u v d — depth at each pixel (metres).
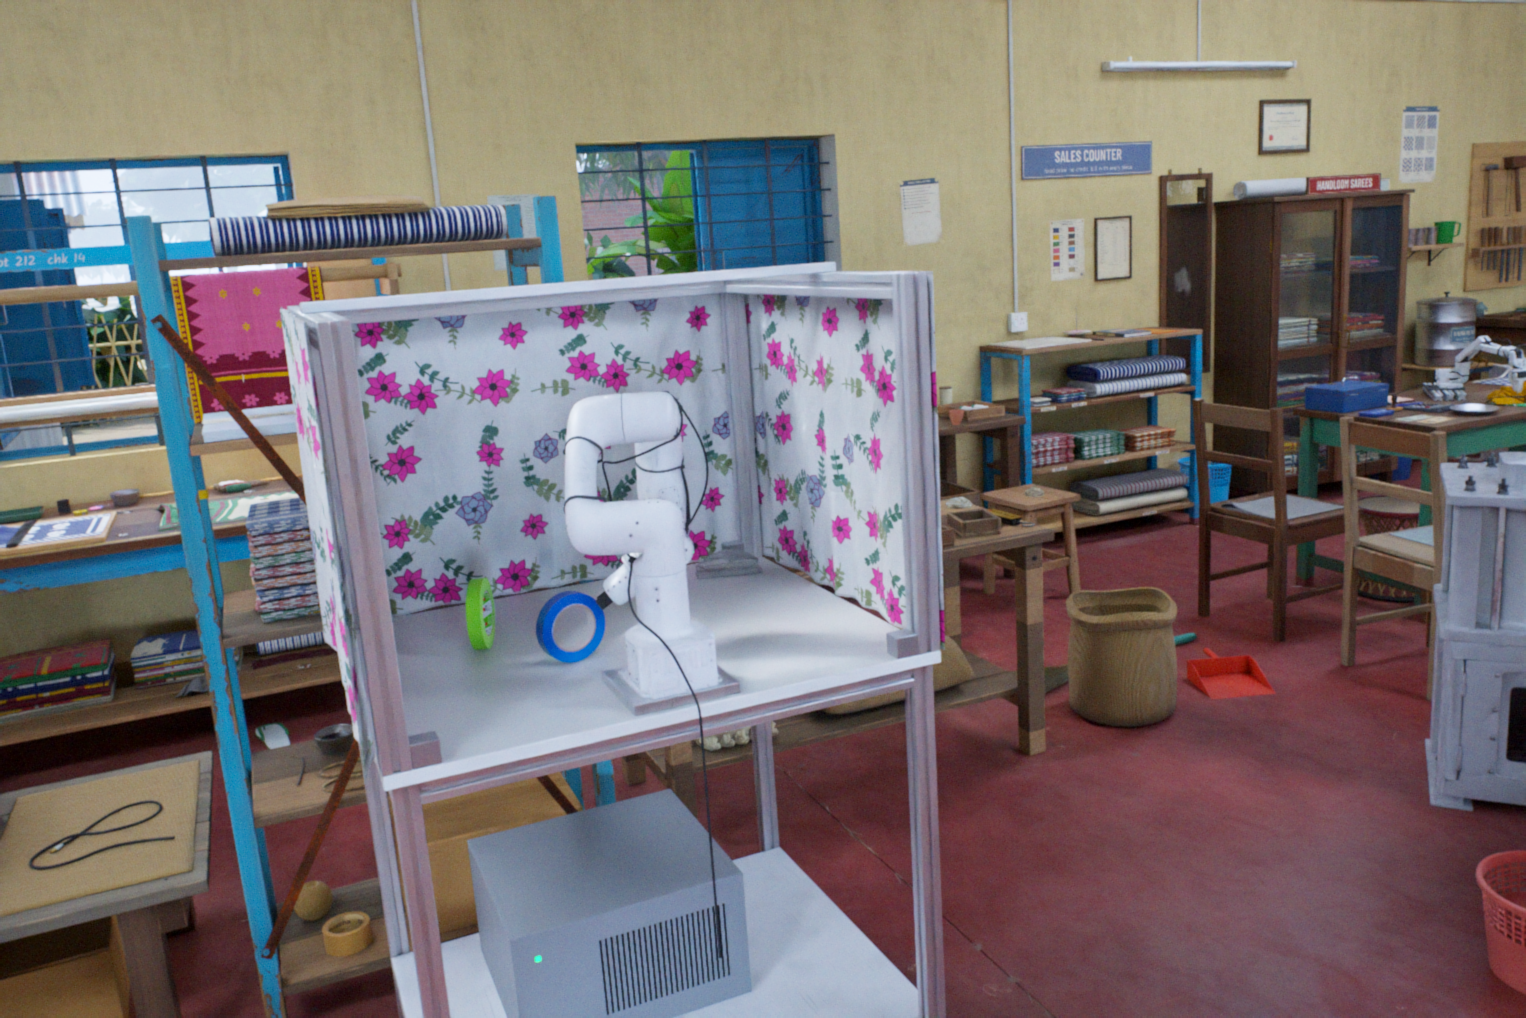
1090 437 5.877
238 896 3.130
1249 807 3.247
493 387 2.354
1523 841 2.989
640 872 2.191
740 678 1.890
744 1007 2.176
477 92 4.746
